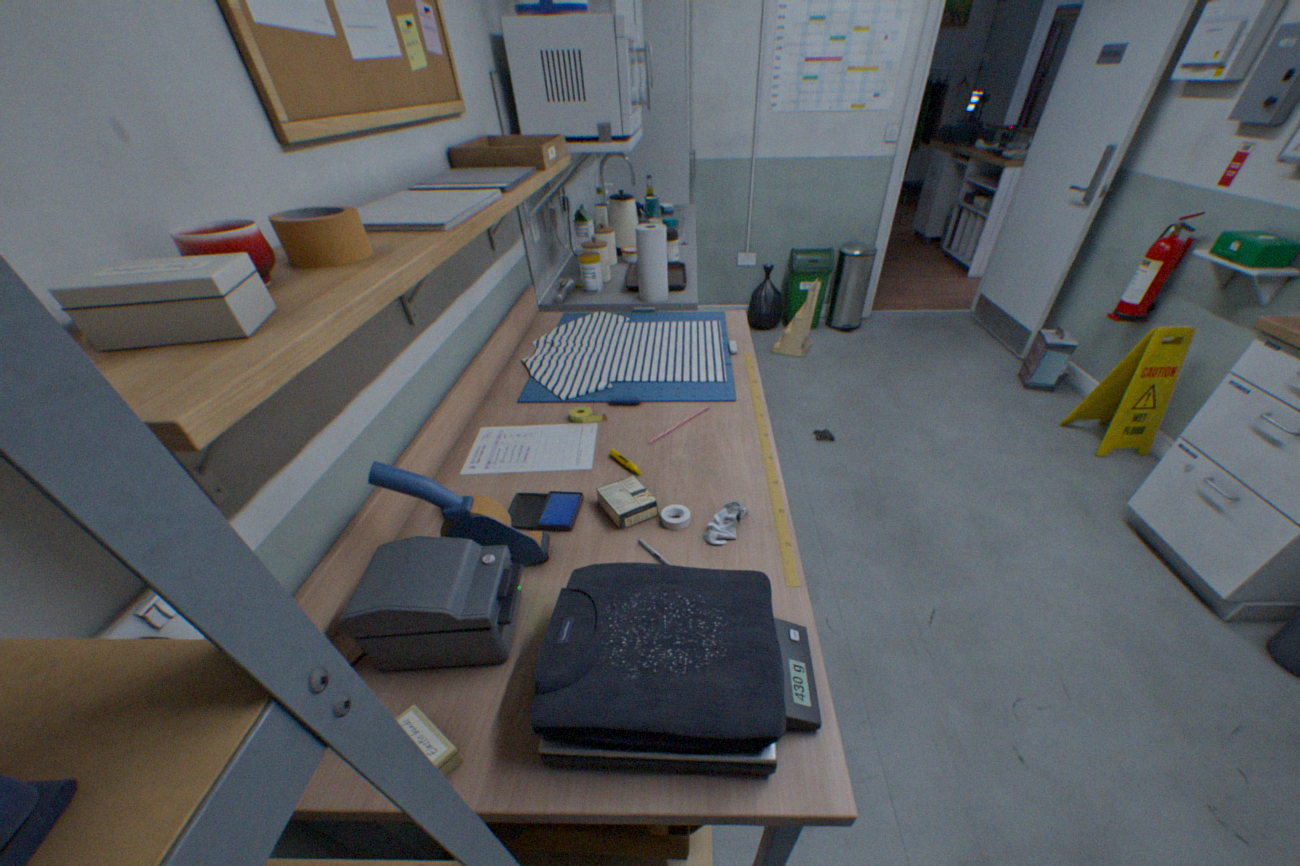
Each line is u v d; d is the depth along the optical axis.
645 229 1.740
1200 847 1.380
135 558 0.157
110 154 0.506
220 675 0.222
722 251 4.007
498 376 1.474
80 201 0.482
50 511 0.460
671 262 2.208
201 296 0.427
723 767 0.611
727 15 3.106
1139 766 1.541
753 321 4.119
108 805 0.183
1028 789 1.496
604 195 2.714
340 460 0.840
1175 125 2.654
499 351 1.478
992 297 4.010
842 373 3.551
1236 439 1.830
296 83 0.731
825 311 4.298
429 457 1.084
